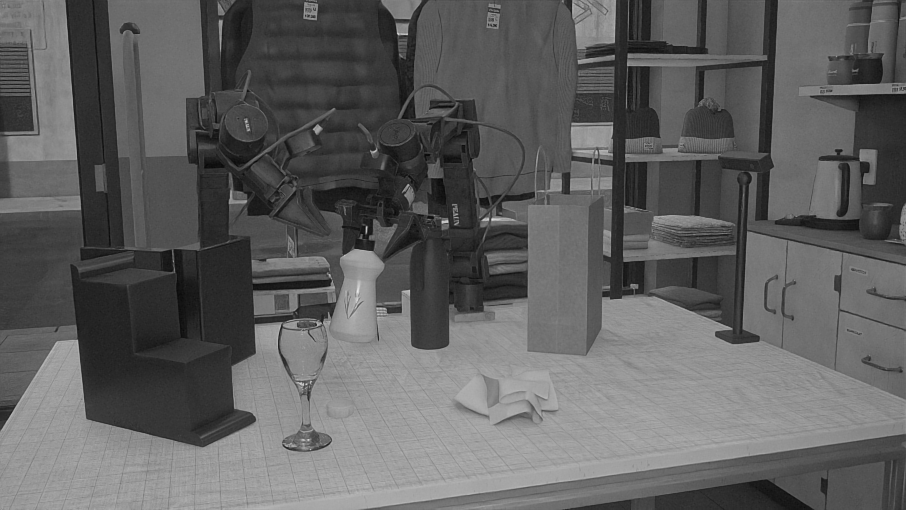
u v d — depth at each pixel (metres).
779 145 3.305
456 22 2.723
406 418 1.250
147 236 2.933
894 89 2.433
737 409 1.273
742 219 1.609
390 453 1.123
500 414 1.222
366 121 2.677
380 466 1.082
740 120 3.532
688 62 2.939
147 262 1.391
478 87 2.780
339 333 1.283
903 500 1.254
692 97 3.585
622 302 1.979
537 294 1.568
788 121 3.246
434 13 2.702
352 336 1.280
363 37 2.642
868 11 2.727
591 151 3.085
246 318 1.541
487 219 3.131
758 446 1.154
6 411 3.004
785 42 3.237
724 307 3.715
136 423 1.201
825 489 2.494
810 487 2.562
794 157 3.225
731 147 2.901
